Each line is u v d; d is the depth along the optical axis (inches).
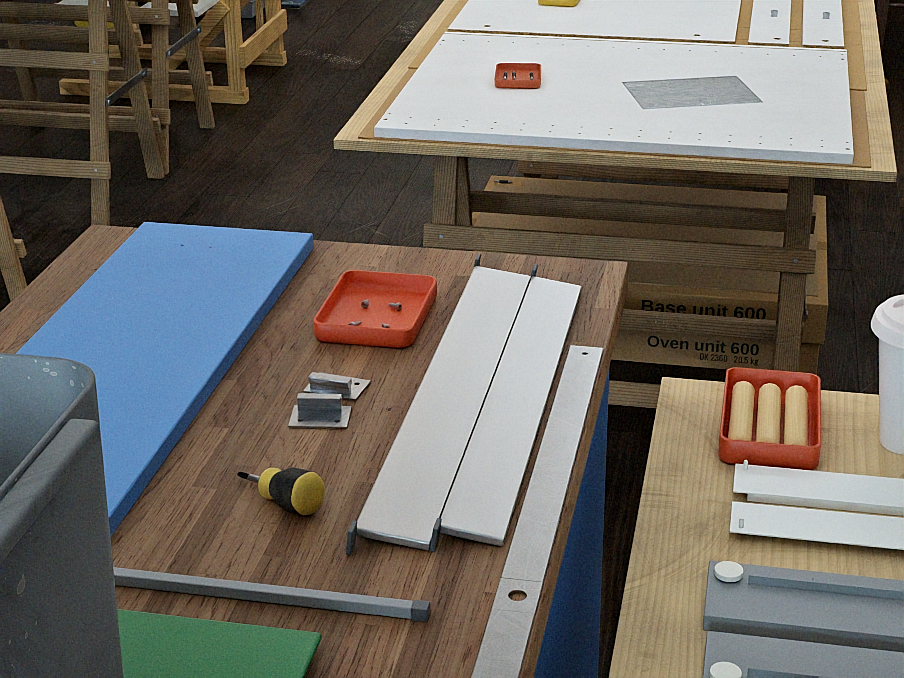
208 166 181.35
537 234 116.85
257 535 48.97
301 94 204.70
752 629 52.83
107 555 29.41
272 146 187.12
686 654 52.13
